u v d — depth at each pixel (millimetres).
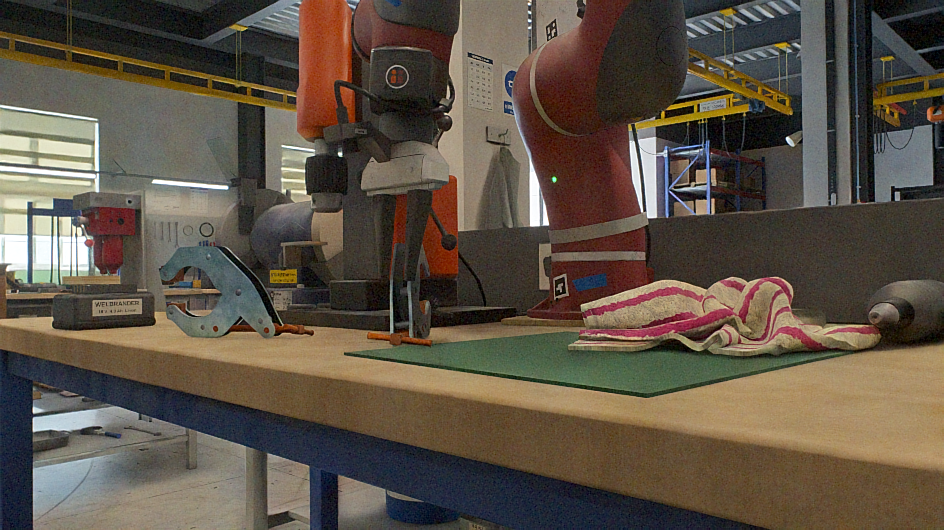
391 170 742
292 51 12886
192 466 3421
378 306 1045
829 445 291
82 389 974
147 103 11139
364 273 1061
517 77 975
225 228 1478
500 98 4124
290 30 12519
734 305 697
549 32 1105
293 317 1050
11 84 9799
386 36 722
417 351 641
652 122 12329
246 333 900
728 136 18379
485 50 4036
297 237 1327
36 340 1001
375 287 1042
